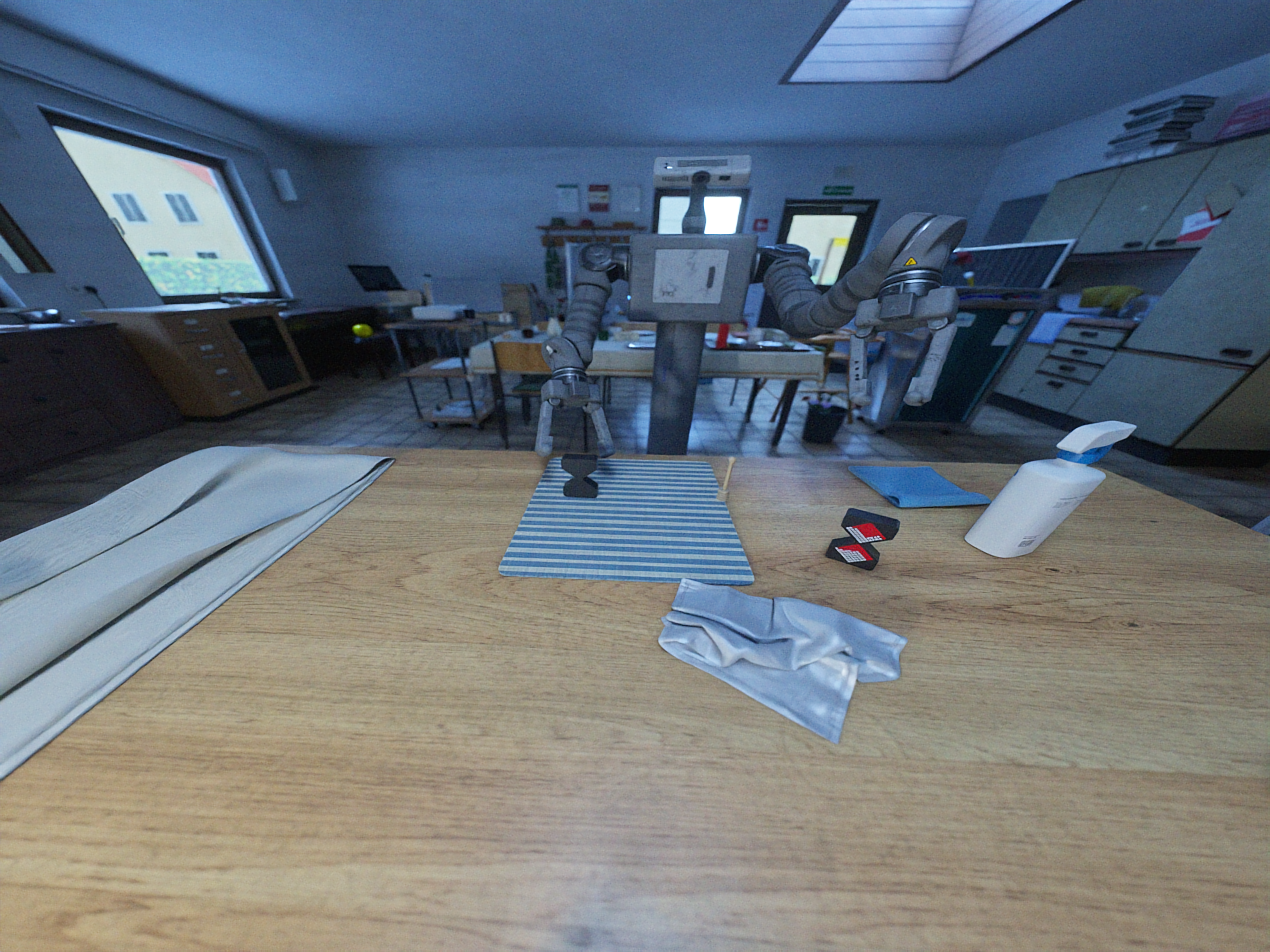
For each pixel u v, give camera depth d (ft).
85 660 1.285
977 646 1.382
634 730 1.117
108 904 0.801
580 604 1.544
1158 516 2.157
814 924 0.784
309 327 11.503
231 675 1.260
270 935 0.765
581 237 14.726
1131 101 9.470
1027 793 0.987
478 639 1.392
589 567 1.725
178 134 9.648
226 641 1.376
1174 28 6.726
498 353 6.663
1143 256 8.276
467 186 13.990
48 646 1.244
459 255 15.344
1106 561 1.807
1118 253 8.708
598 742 1.087
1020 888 0.833
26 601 1.505
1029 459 7.629
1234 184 7.006
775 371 6.918
